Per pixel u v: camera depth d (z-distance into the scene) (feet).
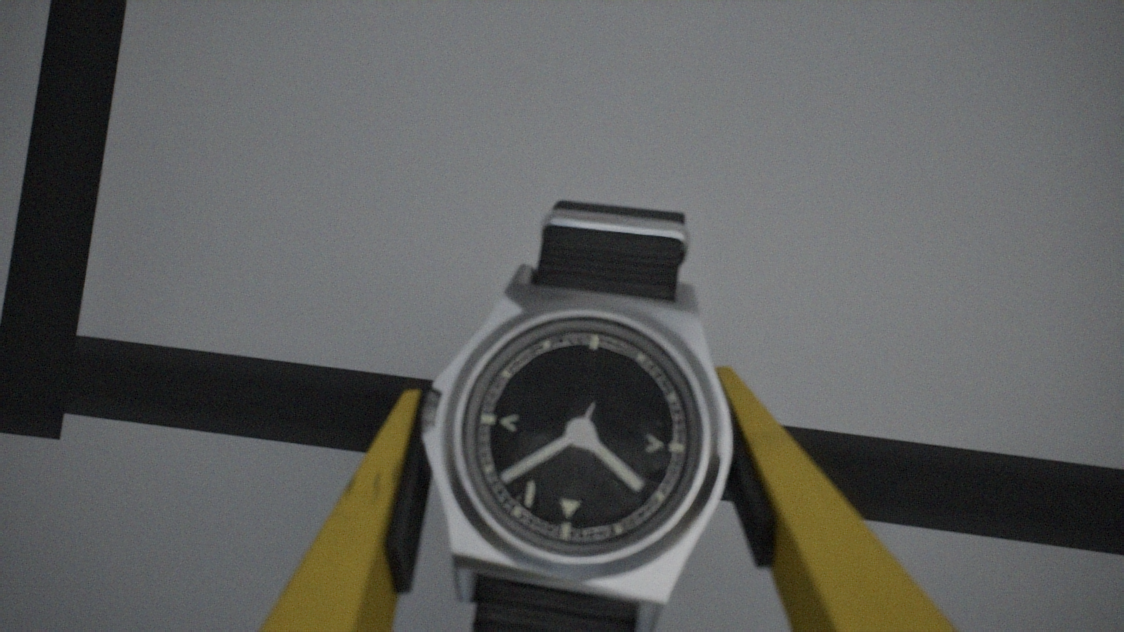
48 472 0.759
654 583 0.291
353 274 0.760
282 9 0.782
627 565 0.292
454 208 0.761
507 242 0.756
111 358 0.763
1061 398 0.724
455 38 0.773
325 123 0.772
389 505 0.290
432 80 0.771
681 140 0.756
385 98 0.771
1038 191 0.738
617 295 0.342
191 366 0.760
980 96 0.747
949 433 0.726
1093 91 0.743
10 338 0.769
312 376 0.754
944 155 0.744
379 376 0.751
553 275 0.346
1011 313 0.731
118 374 0.762
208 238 0.769
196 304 0.764
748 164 0.751
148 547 0.749
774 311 0.740
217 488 0.751
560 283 0.345
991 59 0.749
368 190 0.765
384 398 0.749
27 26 0.792
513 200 0.759
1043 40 0.748
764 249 0.745
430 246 0.759
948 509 0.720
